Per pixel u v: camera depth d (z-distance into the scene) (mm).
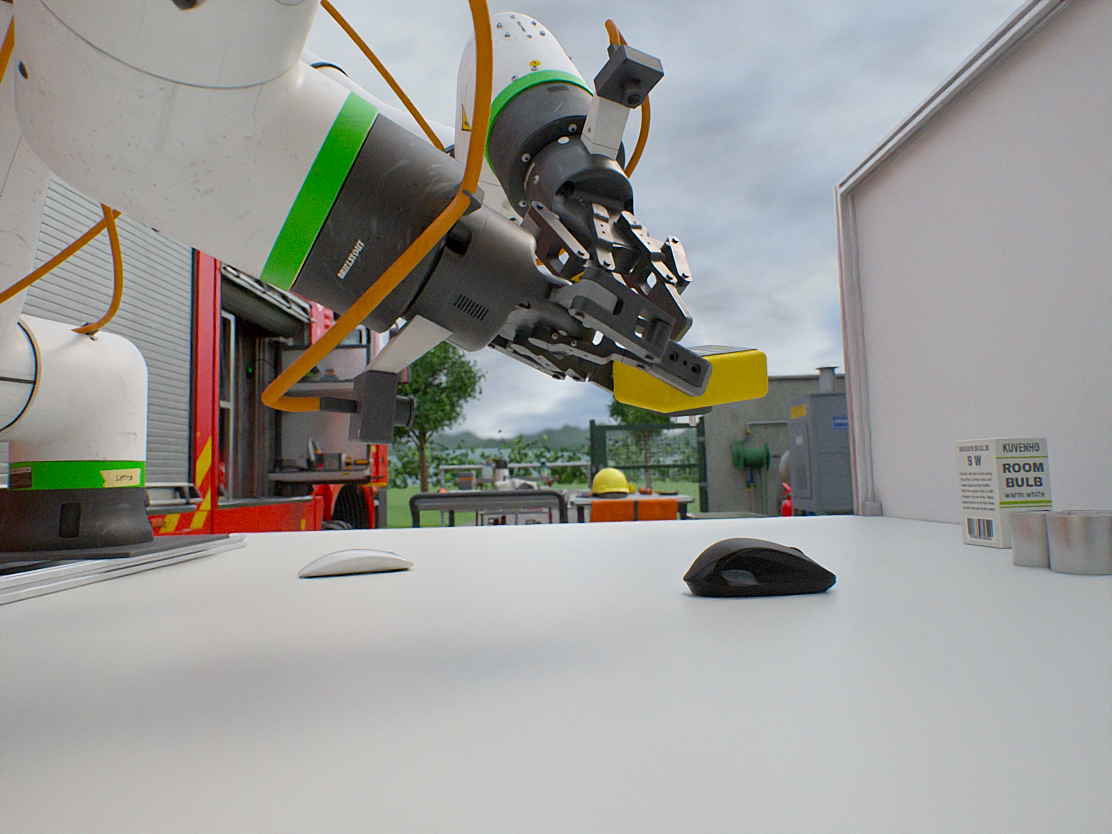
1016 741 241
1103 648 358
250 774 231
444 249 371
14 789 225
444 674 344
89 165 318
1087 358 883
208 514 3749
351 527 6242
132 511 862
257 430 5234
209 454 3777
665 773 223
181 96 287
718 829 187
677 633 419
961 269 1133
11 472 824
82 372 808
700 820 192
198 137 309
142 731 275
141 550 772
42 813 207
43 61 285
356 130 342
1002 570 634
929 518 1241
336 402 379
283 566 823
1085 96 876
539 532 1233
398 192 348
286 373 348
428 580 673
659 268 525
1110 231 843
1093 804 195
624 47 512
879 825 187
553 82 583
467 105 640
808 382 8739
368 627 461
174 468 3477
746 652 370
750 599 524
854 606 486
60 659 397
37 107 306
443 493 2549
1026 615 442
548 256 502
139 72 275
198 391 3686
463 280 376
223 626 478
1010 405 1026
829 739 247
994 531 809
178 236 351
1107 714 264
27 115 316
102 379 833
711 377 442
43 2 265
